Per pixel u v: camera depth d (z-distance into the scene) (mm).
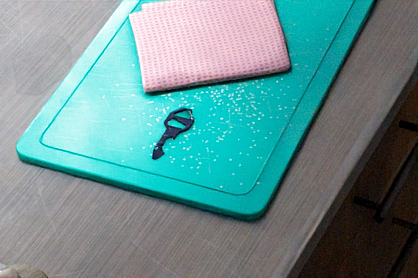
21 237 1031
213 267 982
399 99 1119
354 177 1063
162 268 987
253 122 1088
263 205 1012
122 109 1122
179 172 1052
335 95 1117
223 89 1126
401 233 1423
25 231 1035
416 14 1188
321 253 1119
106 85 1149
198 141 1078
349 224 1180
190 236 1009
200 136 1083
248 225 1011
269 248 990
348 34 1163
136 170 1060
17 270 991
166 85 1125
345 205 1142
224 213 1020
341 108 1103
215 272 978
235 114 1099
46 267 1003
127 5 1238
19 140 1106
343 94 1116
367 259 1303
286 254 983
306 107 1095
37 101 1159
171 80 1126
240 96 1116
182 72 1130
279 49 1139
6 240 1030
